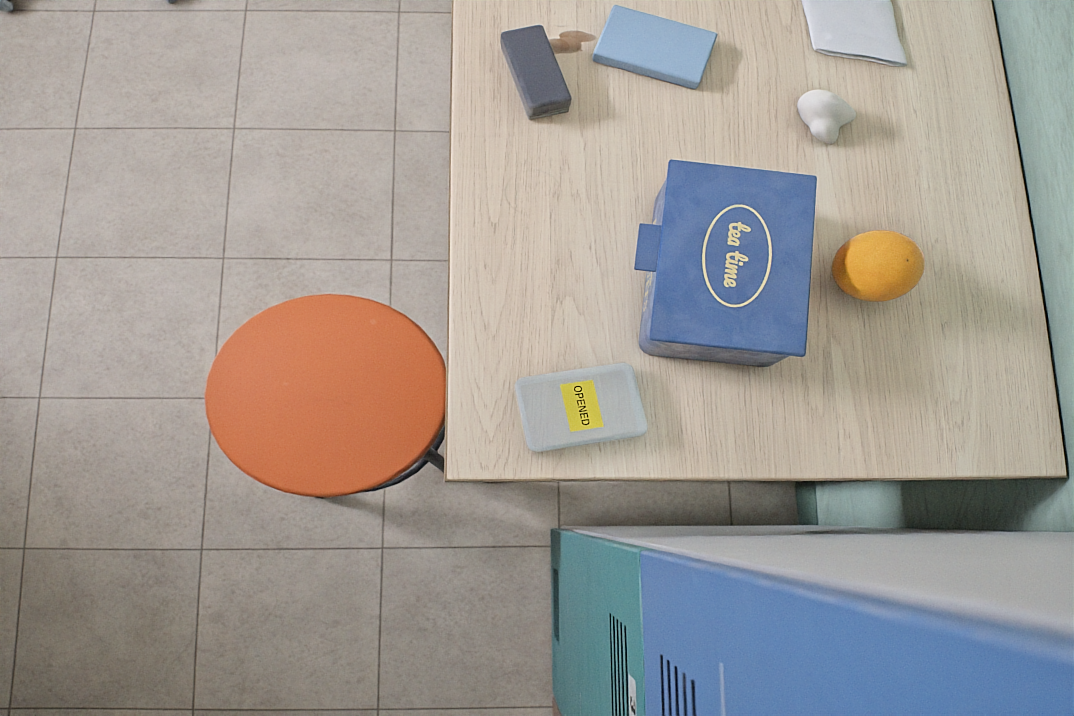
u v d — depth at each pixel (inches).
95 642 55.06
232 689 54.91
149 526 56.92
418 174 63.60
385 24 66.26
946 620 7.80
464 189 32.45
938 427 31.35
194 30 65.31
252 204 62.37
